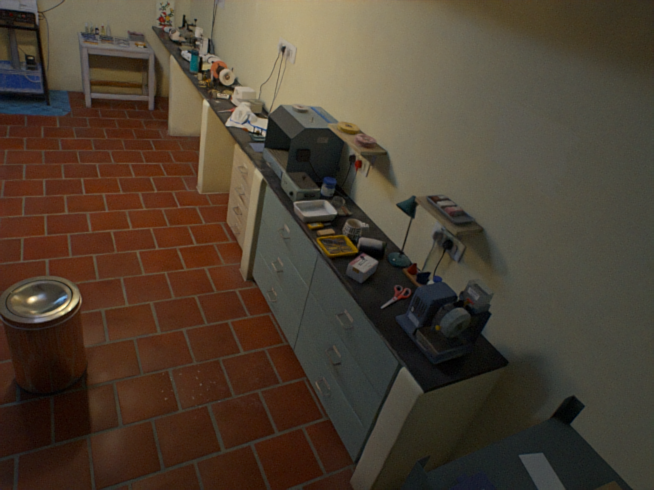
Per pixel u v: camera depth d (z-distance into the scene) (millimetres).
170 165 4228
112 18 4984
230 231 3543
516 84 1629
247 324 2758
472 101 1809
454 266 1980
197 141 4795
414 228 2188
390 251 2261
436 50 1953
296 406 2351
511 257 1717
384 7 2227
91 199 3500
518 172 1656
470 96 1815
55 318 1903
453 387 1667
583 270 1478
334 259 2099
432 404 1672
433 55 1971
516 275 1705
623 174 1344
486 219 1804
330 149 2644
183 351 2488
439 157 1997
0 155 3746
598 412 1479
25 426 1974
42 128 4300
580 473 871
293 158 2565
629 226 1344
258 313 2857
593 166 1419
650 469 1356
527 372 1703
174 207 3658
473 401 1847
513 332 1742
